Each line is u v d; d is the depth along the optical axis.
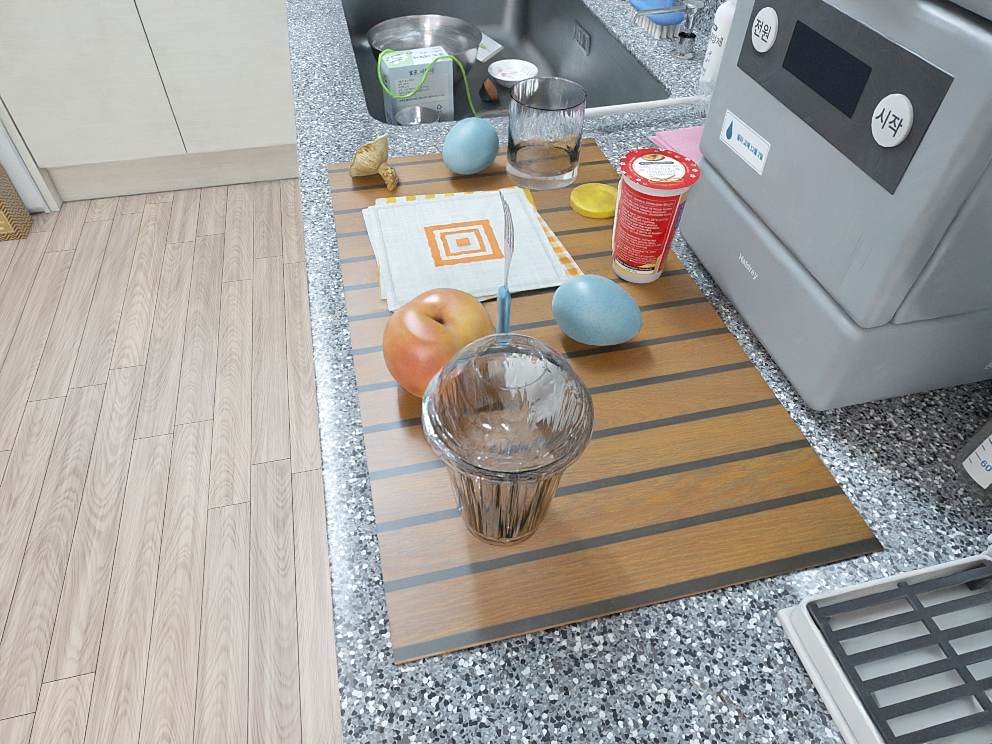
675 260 0.665
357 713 0.372
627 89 1.095
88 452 1.525
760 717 0.374
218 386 1.673
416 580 0.425
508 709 0.375
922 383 0.518
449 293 0.508
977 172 0.364
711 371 0.559
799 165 0.481
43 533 1.381
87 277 1.961
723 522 0.459
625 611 0.415
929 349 0.484
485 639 0.400
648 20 1.092
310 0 1.174
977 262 0.422
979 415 0.533
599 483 0.479
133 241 2.088
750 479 0.484
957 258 0.414
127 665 1.202
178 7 1.858
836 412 0.532
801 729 0.370
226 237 2.112
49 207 2.177
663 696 0.381
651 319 0.603
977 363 0.515
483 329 0.501
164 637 1.238
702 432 0.513
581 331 0.546
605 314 0.536
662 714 0.374
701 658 0.396
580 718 0.372
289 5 1.155
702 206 0.621
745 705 0.378
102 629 1.246
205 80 2.011
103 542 1.369
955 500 0.477
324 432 0.508
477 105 1.363
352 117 0.869
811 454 0.501
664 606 0.418
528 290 0.628
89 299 1.893
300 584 1.315
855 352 0.466
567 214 0.719
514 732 0.366
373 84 1.420
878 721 0.340
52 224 2.143
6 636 1.233
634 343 0.581
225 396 1.651
